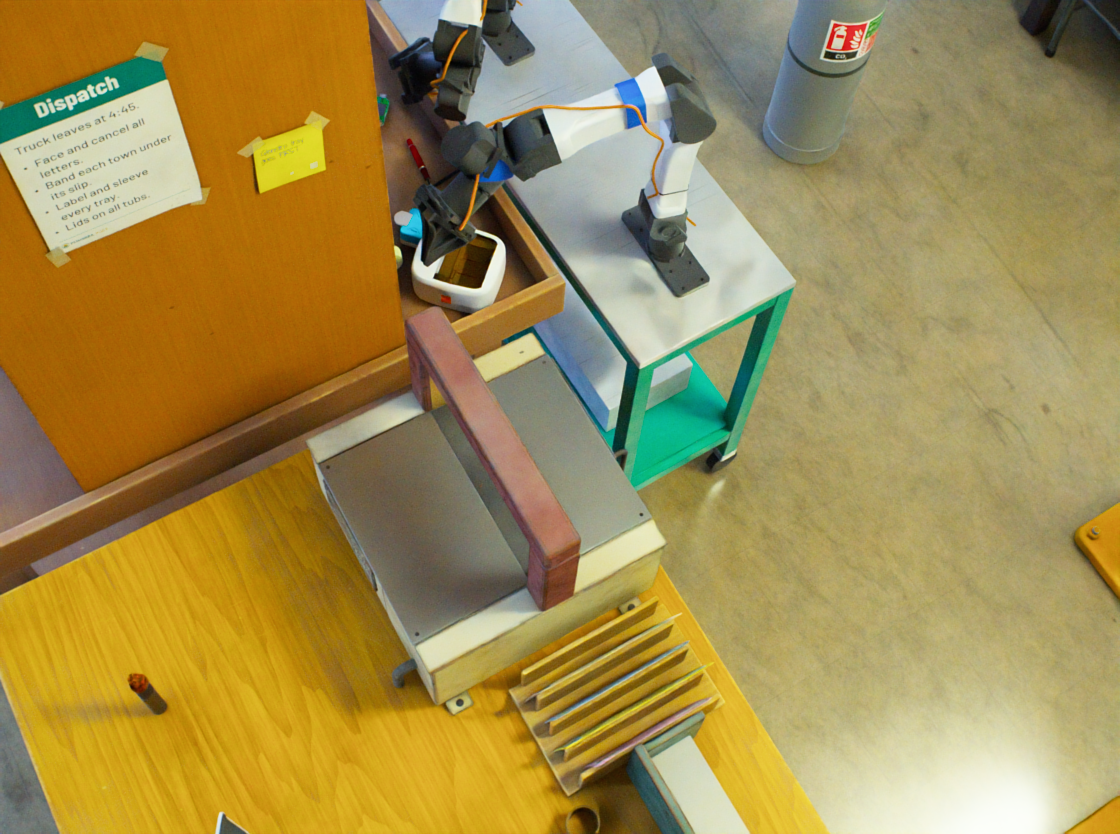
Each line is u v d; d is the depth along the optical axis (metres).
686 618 1.952
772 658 2.767
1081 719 2.735
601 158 2.416
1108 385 3.130
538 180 2.385
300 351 1.984
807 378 3.097
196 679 1.871
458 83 2.206
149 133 1.454
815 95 3.178
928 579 2.869
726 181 3.363
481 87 2.483
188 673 1.875
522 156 1.916
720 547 2.882
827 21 2.972
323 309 1.925
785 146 3.364
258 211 1.667
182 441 2.010
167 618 1.912
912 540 2.912
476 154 1.895
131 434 1.920
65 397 1.763
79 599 1.918
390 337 2.091
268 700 1.862
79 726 1.830
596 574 1.793
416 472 1.851
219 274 1.728
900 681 2.756
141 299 1.683
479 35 2.191
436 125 2.412
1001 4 3.719
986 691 2.755
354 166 1.697
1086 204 3.389
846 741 2.690
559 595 1.740
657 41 3.580
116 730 1.831
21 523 2.017
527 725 1.861
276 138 1.571
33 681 1.857
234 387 1.966
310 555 1.969
